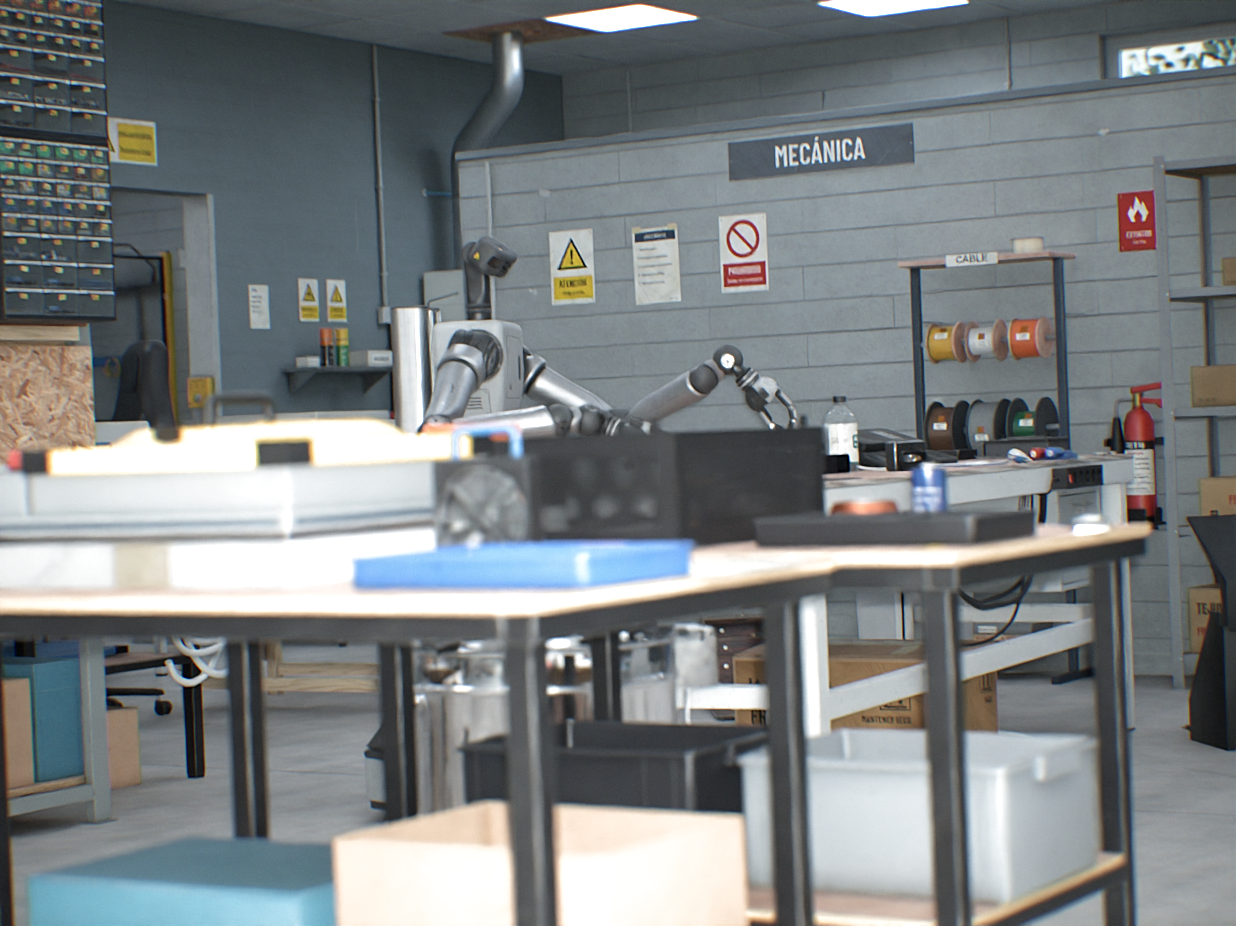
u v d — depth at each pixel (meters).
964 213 9.565
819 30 13.577
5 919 4.133
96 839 6.367
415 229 13.631
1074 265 9.339
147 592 2.826
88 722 6.637
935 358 9.418
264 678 9.214
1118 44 13.122
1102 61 13.144
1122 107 9.222
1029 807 3.198
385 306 13.350
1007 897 3.145
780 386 10.005
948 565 2.992
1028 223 9.430
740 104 14.233
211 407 3.031
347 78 13.179
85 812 6.850
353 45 13.228
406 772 3.468
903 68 13.695
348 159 13.168
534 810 2.510
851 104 13.867
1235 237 9.017
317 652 11.728
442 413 5.993
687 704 4.322
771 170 9.988
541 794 2.514
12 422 6.408
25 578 3.018
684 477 3.290
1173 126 9.126
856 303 9.816
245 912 2.886
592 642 3.914
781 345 9.995
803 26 13.422
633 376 10.365
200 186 12.212
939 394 9.647
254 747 3.391
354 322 13.173
